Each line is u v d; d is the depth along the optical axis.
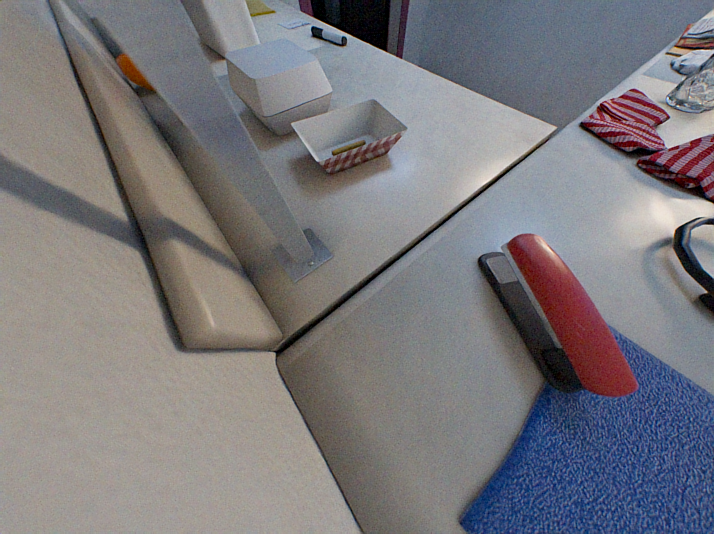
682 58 0.458
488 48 1.717
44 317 0.067
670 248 0.240
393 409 0.167
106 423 0.063
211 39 0.496
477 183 0.295
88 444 0.057
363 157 0.300
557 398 0.167
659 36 1.165
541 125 0.363
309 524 0.104
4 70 0.136
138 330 0.091
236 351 0.145
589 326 0.146
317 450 0.154
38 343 0.062
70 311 0.074
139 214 0.140
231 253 0.223
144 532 0.055
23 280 0.069
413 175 0.304
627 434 0.158
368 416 0.165
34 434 0.051
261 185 0.129
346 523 0.130
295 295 0.214
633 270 0.227
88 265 0.092
